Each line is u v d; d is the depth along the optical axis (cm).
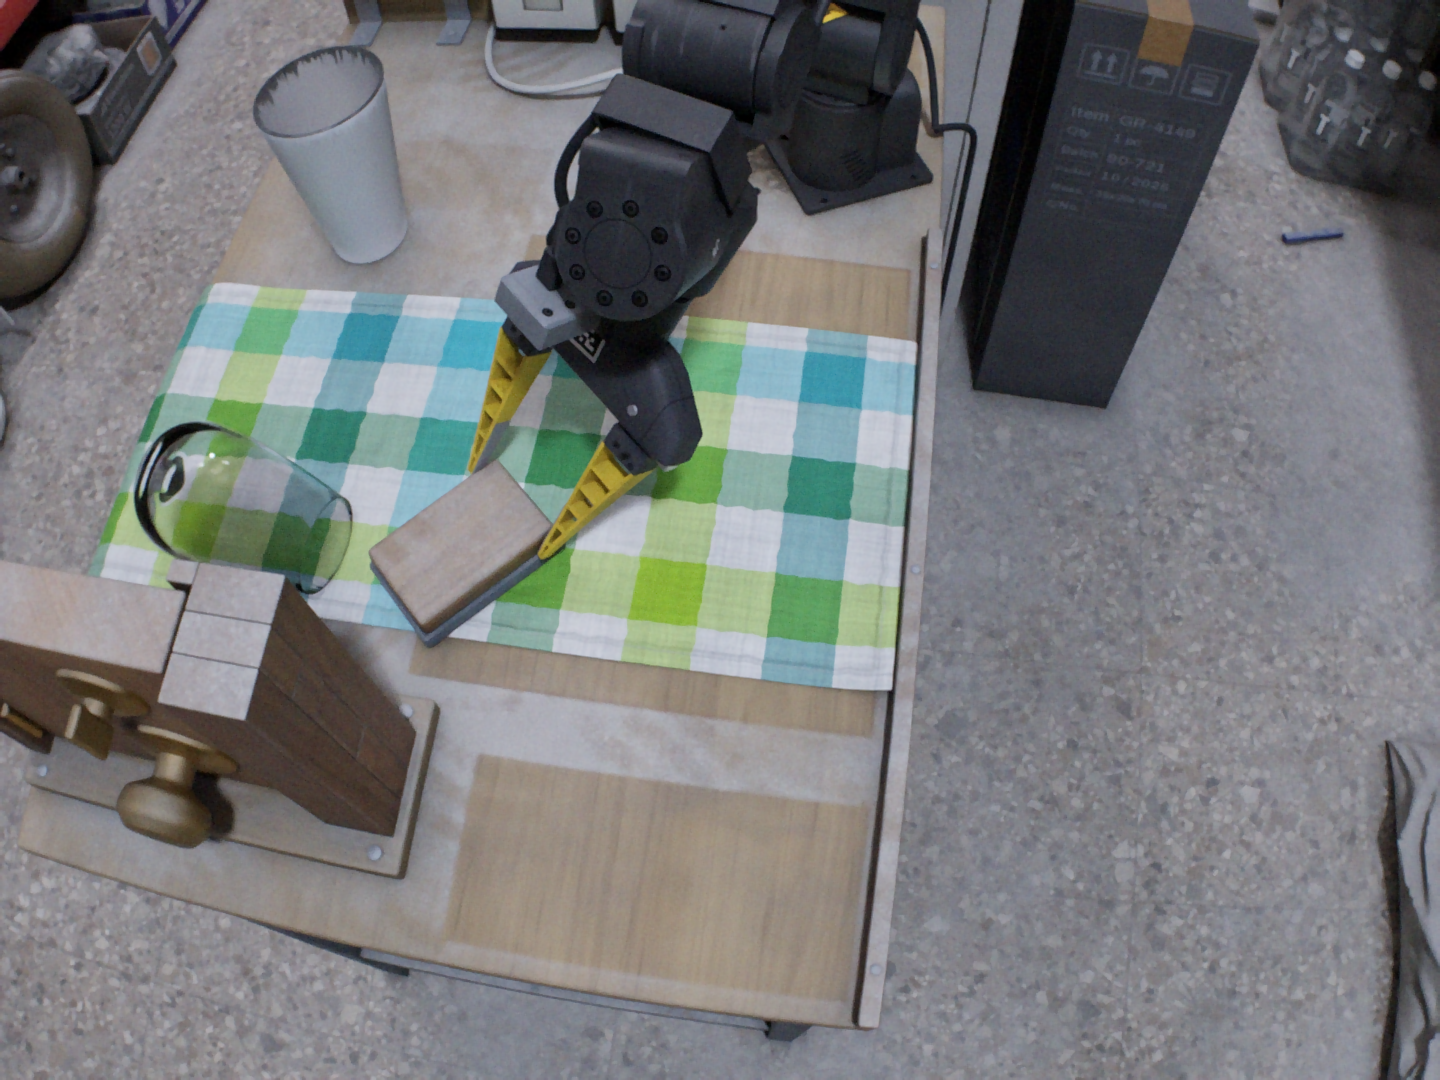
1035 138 120.4
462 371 71.8
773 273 75.0
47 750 58.9
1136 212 123.3
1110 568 149.2
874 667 62.7
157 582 65.7
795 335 72.6
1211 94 104.8
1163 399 160.8
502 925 57.2
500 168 79.9
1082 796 136.0
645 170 43.0
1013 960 127.6
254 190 182.3
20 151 161.5
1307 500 153.4
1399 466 156.0
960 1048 123.3
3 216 160.3
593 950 56.7
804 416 70.0
